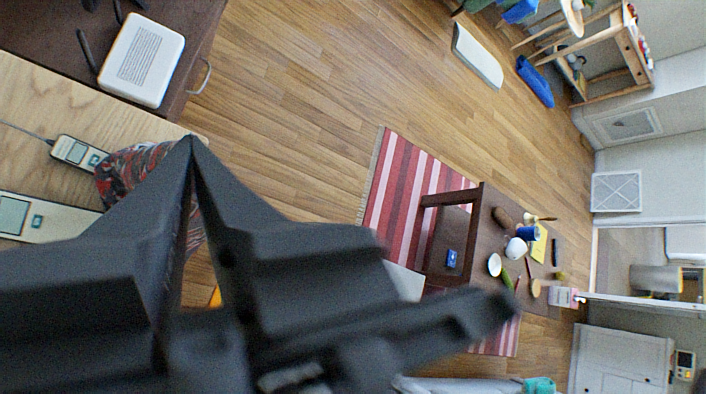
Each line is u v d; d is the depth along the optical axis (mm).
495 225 1434
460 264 1713
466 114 2100
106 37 597
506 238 1482
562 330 2757
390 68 1719
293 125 1354
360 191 1535
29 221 306
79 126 360
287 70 1355
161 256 62
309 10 1442
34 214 309
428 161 1828
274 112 1307
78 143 345
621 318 2894
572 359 2835
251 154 1238
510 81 2510
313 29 1448
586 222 3281
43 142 337
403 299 60
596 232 3443
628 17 2187
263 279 53
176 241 79
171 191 75
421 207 1765
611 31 2245
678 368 2286
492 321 88
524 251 1409
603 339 2663
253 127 1251
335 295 55
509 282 1407
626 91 2759
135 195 70
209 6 724
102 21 593
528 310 1564
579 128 3334
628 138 3252
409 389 1209
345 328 53
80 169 347
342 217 1464
